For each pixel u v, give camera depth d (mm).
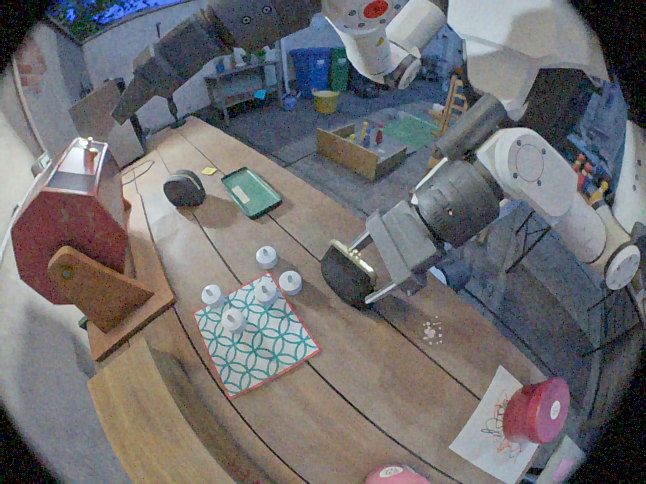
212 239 453
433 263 232
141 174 664
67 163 200
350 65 3120
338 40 3025
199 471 122
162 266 404
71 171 197
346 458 201
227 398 266
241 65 2110
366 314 345
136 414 153
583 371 464
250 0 89
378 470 172
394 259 248
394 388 266
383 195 1613
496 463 127
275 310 352
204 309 352
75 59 603
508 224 1409
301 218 480
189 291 376
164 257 426
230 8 91
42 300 218
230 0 86
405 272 234
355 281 291
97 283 240
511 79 151
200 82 2217
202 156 687
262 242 443
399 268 241
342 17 114
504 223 1417
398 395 258
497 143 142
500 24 101
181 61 116
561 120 128
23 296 152
